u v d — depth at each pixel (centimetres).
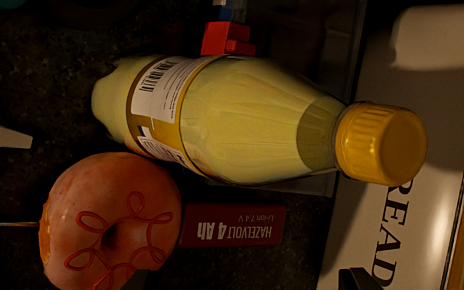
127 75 38.4
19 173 40.6
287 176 29.6
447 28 48.3
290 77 29.8
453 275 44.8
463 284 44.2
